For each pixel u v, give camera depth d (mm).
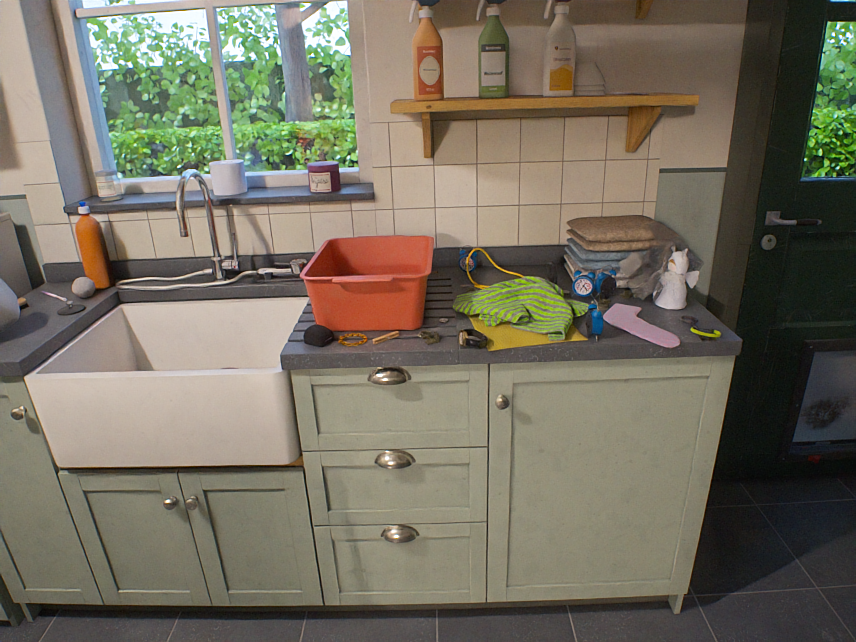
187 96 13795
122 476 1506
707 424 1437
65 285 1894
